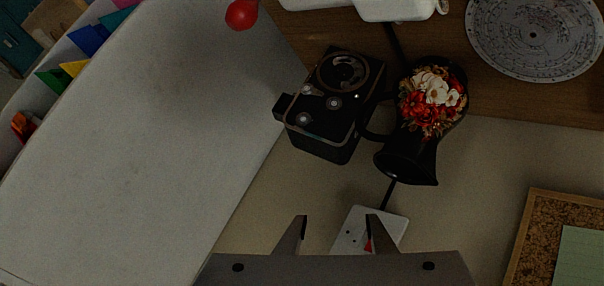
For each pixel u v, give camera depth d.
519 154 0.442
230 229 0.612
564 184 0.387
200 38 0.532
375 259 0.184
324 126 0.466
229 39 0.573
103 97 0.433
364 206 0.500
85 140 0.421
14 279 0.357
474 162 0.470
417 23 0.419
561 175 0.395
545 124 0.445
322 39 0.536
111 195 0.456
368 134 0.439
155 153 0.502
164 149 0.512
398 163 0.450
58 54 0.771
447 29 0.403
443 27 0.403
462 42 0.407
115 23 0.588
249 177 0.644
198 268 0.581
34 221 0.377
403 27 0.436
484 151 0.472
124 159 0.466
